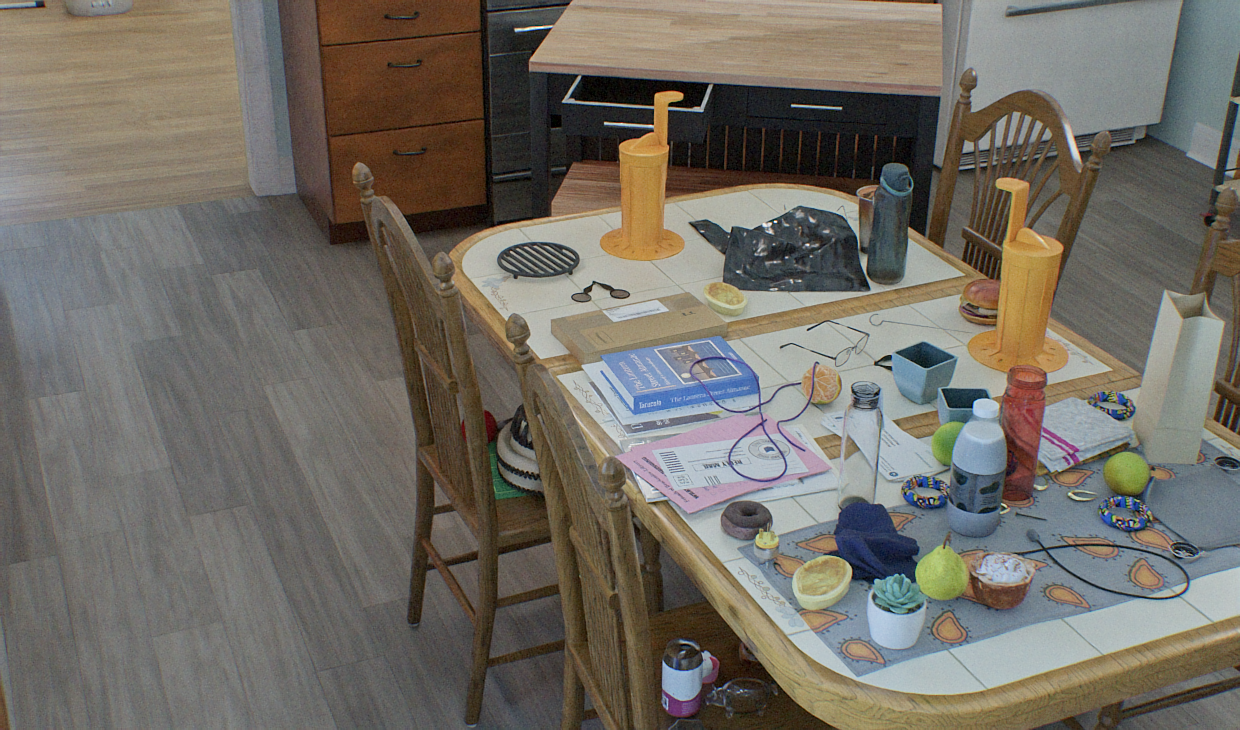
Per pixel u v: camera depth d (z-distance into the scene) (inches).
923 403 120.46
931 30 185.88
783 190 158.03
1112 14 240.10
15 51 290.52
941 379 119.73
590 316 130.30
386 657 141.79
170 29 304.68
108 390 183.25
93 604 148.39
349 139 210.05
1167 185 242.11
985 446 102.21
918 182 173.45
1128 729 135.18
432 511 141.07
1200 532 105.93
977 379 124.28
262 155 231.83
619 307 131.75
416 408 136.30
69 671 140.15
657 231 144.43
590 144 199.36
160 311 200.95
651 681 97.60
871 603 94.32
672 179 194.92
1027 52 237.21
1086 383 123.94
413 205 217.34
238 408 179.96
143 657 141.75
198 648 142.82
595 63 173.94
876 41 182.03
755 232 141.93
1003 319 126.09
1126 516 107.72
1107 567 102.55
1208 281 126.51
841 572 100.18
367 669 140.34
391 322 199.14
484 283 138.36
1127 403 120.39
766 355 127.32
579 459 92.96
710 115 171.94
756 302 135.76
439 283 113.87
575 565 111.99
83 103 267.52
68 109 264.81
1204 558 103.66
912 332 131.19
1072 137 140.20
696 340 125.57
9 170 241.01
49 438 173.96
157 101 269.27
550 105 176.77
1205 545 104.60
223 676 139.50
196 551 155.73
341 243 219.93
